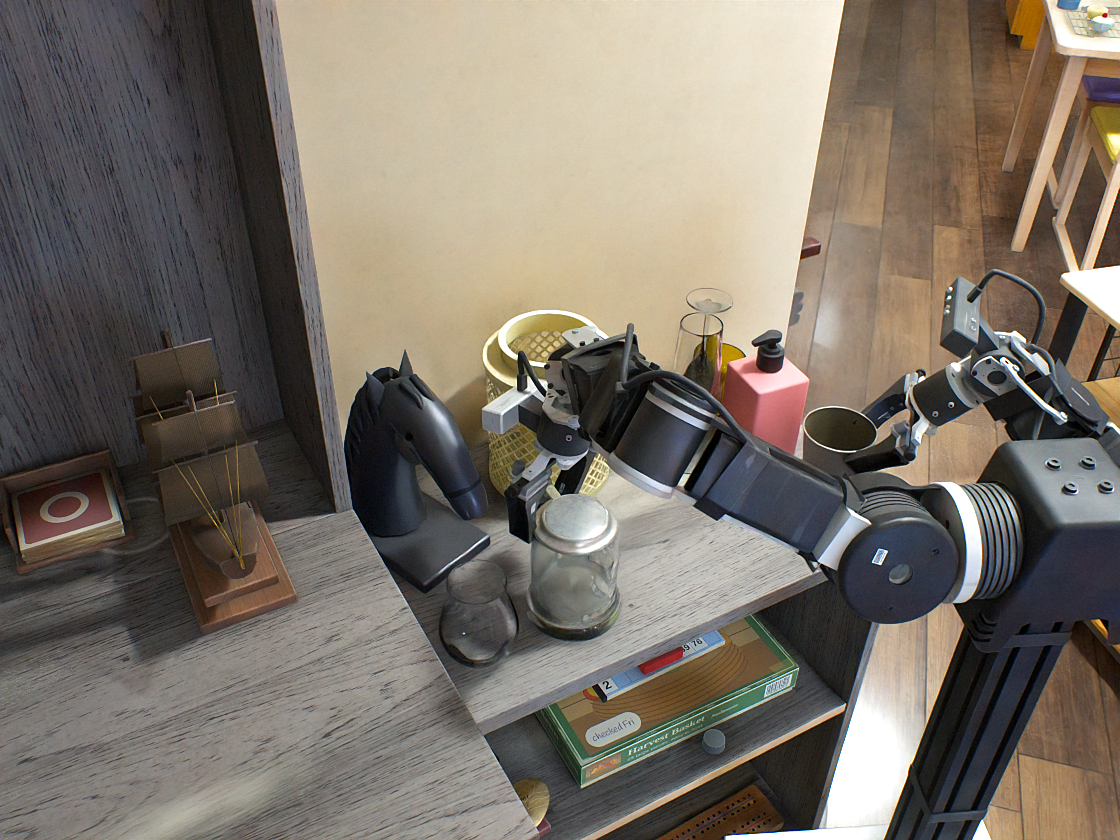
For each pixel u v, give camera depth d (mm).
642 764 1434
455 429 1110
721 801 1767
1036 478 856
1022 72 5153
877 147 4421
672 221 1374
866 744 2097
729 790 1803
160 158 984
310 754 862
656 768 1429
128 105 944
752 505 822
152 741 870
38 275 988
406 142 1123
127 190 985
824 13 1307
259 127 874
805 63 1336
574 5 1132
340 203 1125
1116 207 3998
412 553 1225
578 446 1054
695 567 1236
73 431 1095
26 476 1077
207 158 1006
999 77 5095
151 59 933
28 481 1081
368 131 1095
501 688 1096
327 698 906
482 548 1249
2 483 1063
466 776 847
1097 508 829
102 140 950
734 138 1347
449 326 1289
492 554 1250
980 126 4611
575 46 1160
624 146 1268
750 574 1228
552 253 1305
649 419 809
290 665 934
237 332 1125
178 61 945
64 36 889
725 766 1436
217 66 955
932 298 3457
